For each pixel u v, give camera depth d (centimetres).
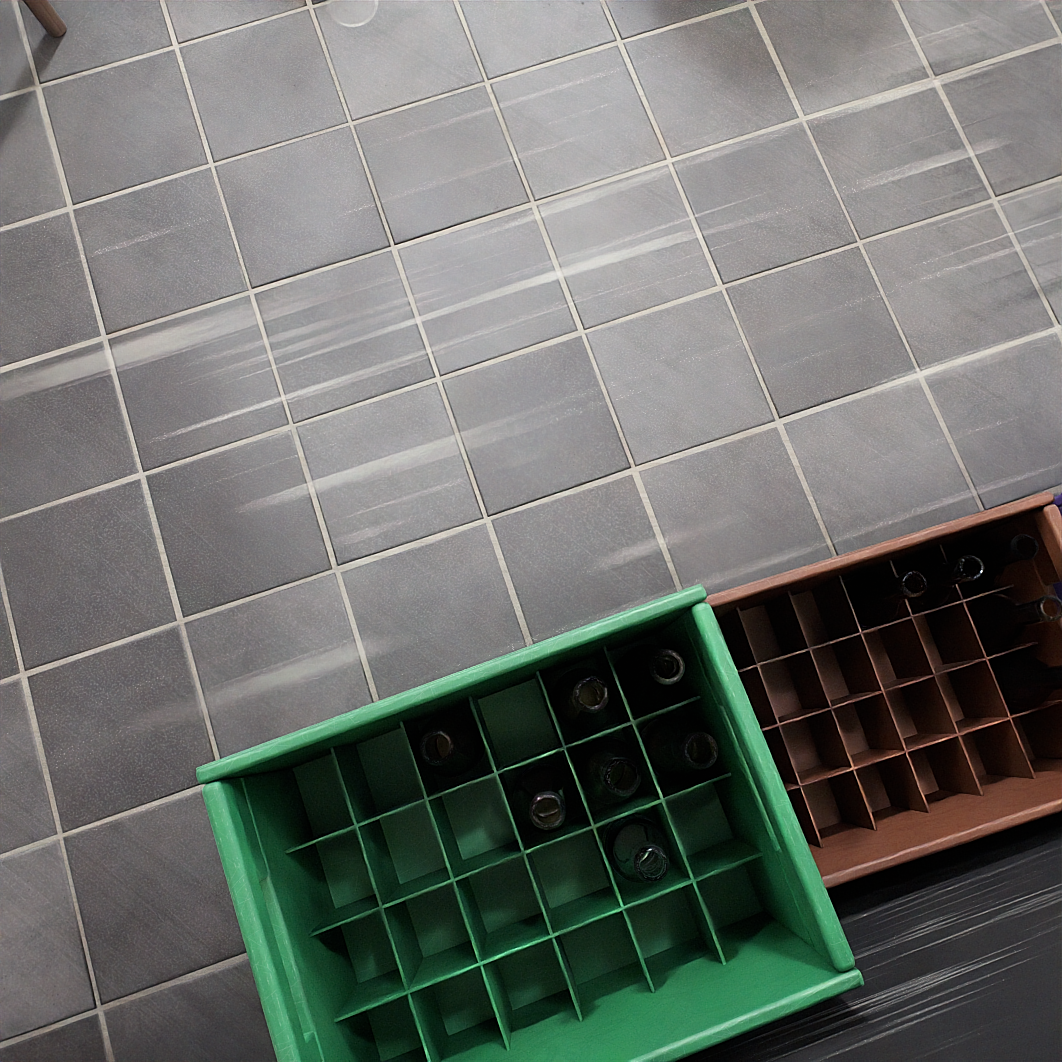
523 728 90.8
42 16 133.1
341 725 68.2
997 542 108.2
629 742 88.1
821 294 128.2
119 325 127.2
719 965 76.5
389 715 68.6
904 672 113.1
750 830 79.6
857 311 127.7
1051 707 107.2
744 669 105.5
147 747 115.6
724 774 79.6
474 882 87.8
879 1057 60.3
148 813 113.9
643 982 79.4
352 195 131.3
